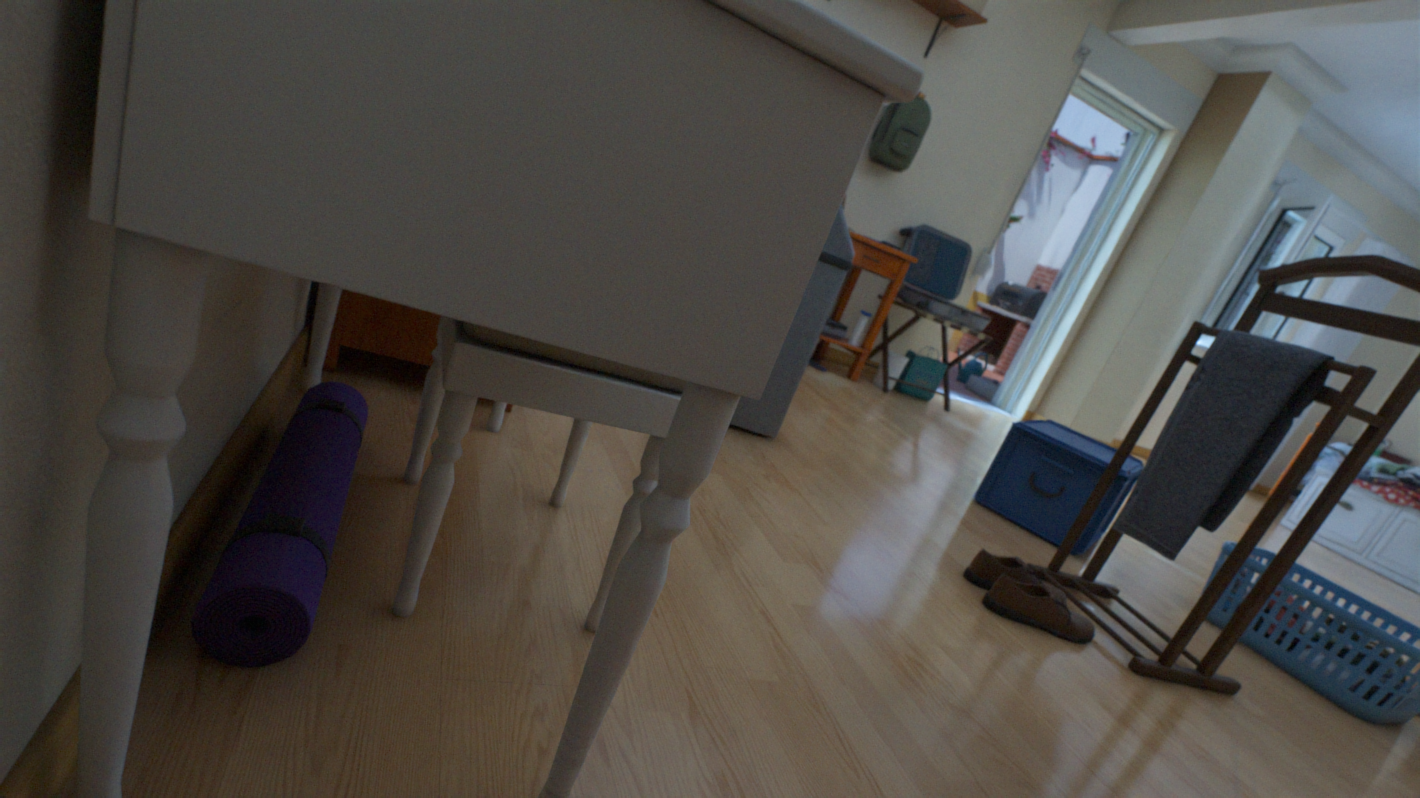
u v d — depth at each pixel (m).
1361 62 4.111
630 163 0.444
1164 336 4.999
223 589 0.704
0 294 0.348
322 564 0.823
